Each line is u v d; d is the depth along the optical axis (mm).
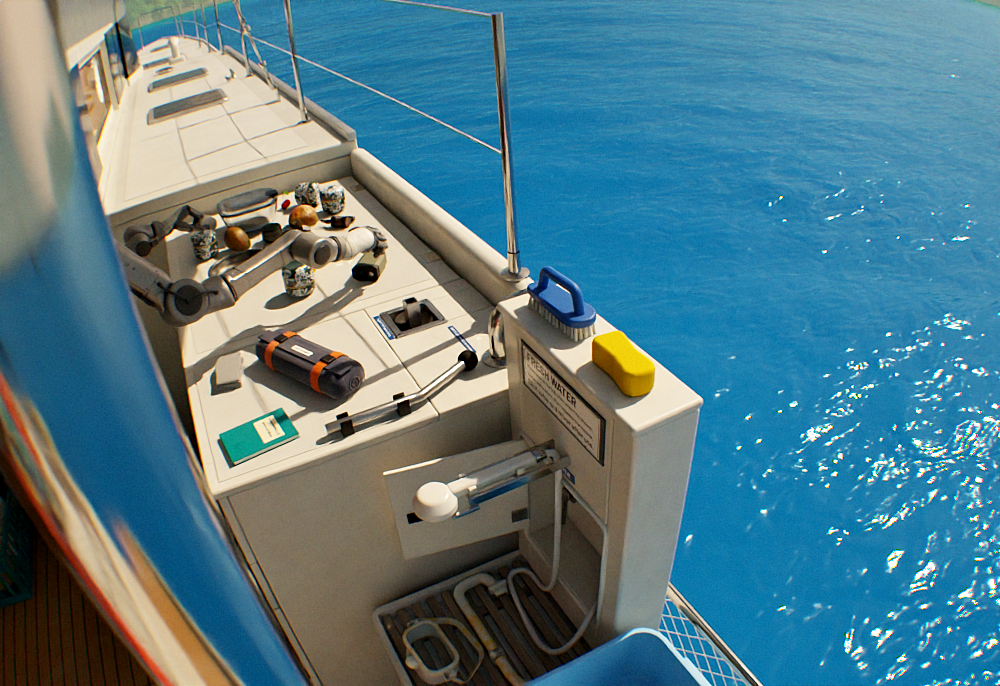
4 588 2053
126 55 5110
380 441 1345
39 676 1803
